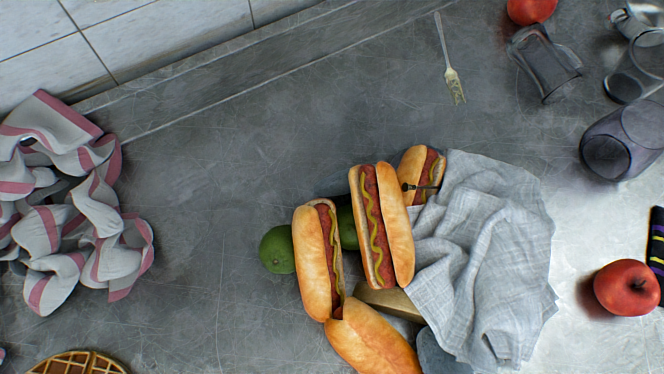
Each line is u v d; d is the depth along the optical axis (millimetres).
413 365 592
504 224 617
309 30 718
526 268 596
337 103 769
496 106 769
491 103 771
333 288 628
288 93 774
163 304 670
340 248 636
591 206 718
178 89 697
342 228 641
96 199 672
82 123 647
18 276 681
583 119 763
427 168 651
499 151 745
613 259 693
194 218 709
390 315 667
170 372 642
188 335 657
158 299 672
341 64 792
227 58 688
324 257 606
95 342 653
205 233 702
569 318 667
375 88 778
